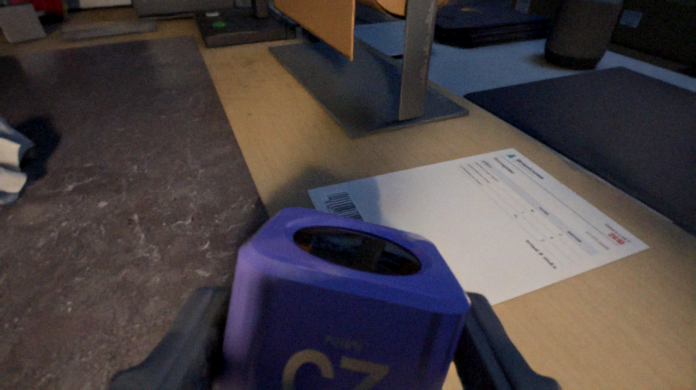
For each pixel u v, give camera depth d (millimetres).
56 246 245
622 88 761
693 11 1998
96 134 372
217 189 299
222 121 397
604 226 269
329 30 382
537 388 74
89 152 343
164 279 225
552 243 254
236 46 629
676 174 502
